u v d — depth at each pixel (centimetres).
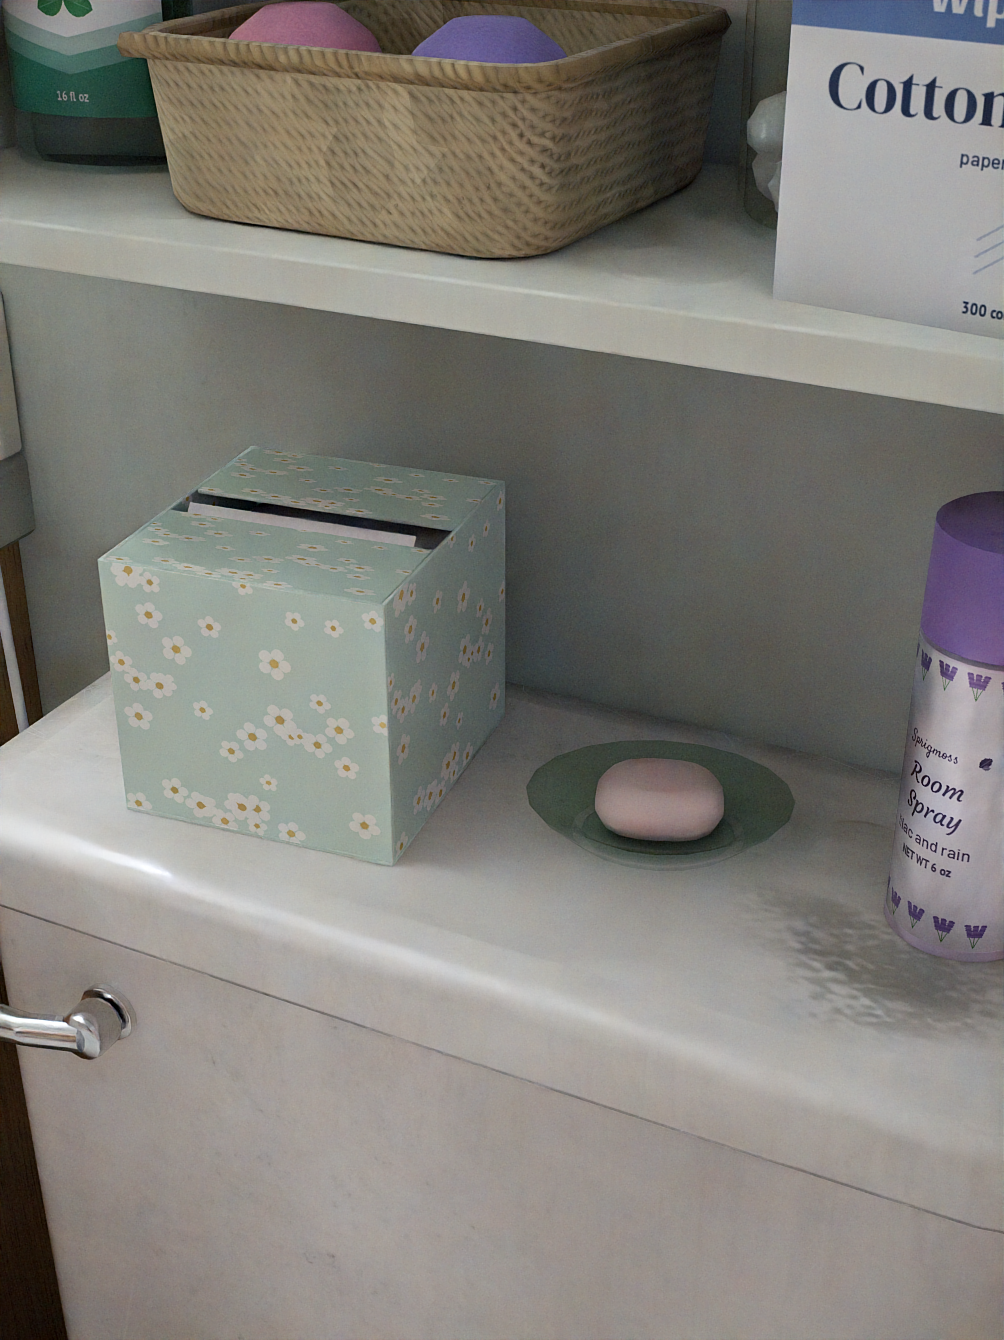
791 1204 60.7
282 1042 68.9
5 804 71.6
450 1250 69.8
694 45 58.8
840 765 74.4
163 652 66.7
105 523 89.4
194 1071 72.2
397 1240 71.0
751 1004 60.3
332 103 54.0
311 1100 69.7
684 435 72.8
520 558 79.1
